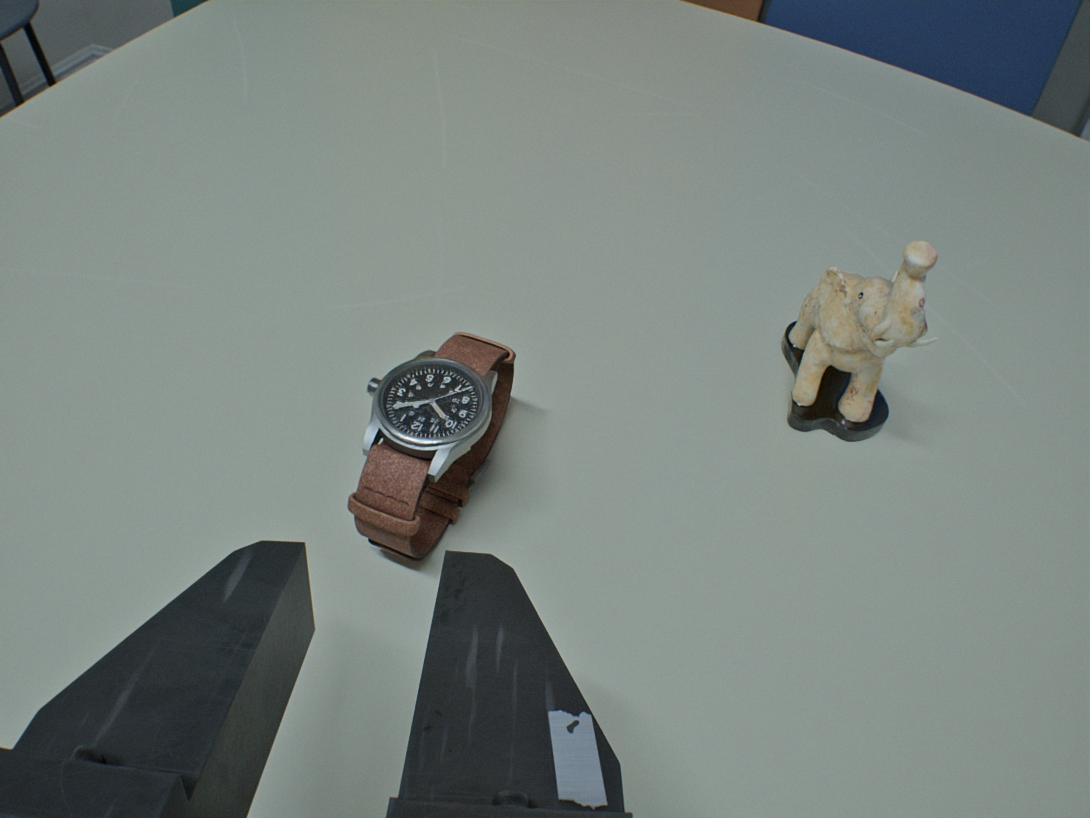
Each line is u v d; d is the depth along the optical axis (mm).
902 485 308
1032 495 308
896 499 303
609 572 276
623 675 252
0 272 360
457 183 422
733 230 410
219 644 141
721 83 521
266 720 147
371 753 230
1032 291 398
